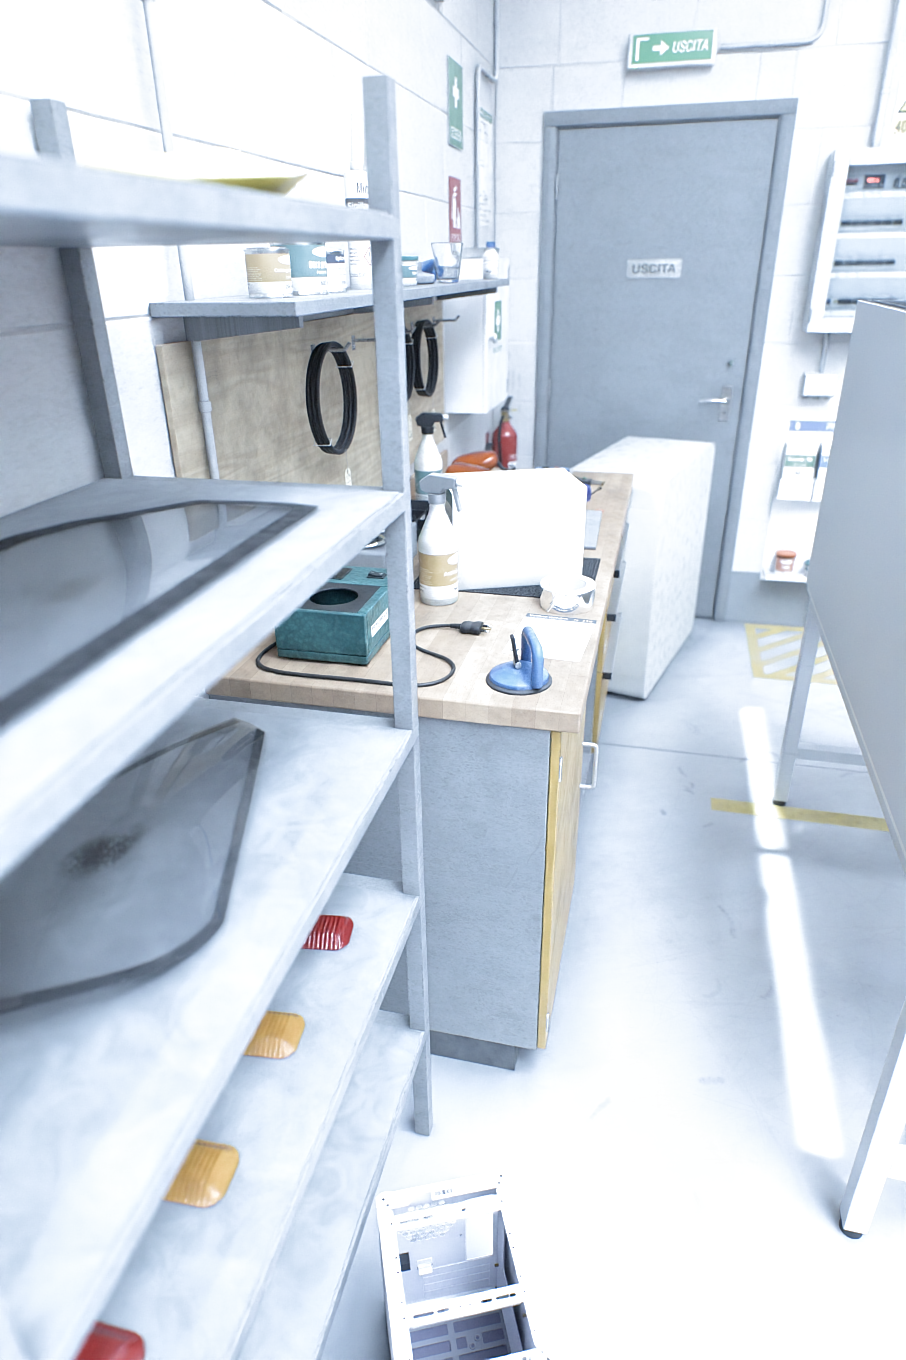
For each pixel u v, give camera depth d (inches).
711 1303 55.42
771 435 144.04
